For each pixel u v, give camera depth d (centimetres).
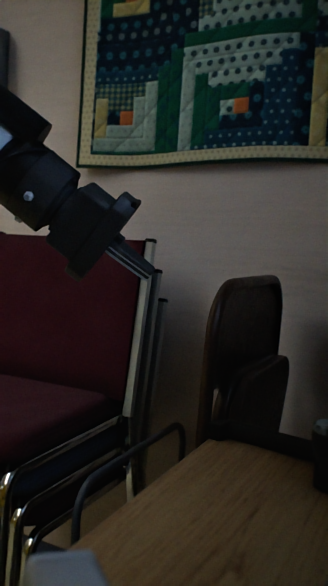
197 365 147.0
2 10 174.9
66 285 144.8
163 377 151.7
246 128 136.5
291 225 134.9
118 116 154.2
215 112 140.6
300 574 42.4
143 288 135.2
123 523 48.8
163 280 151.0
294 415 135.6
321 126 130.1
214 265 144.1
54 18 165.8
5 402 119.1
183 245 148.1
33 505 104.9
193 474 60.0
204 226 145.2
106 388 134.9
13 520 102.2
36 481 105.8
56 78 166.0
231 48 138.2
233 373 100.6
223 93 139.5
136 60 151.8
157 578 41.0
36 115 65.9
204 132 141.9
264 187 137.8
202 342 146.2
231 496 55.2
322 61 129.7
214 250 144.1
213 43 140.7
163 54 147.5
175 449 150.5
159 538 46.7
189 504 53.0
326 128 129.7
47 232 168.8
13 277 151.7
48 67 167.2
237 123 137.7
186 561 43.4
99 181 159.8
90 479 105.8
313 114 130.7
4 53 172.3
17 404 118.3
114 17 153.9
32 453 104.0
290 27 131.8
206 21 141.6
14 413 112.6
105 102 155.2
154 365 142.4
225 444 69.6
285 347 136.2
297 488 57.9
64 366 141.5
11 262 152.6
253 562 43.8
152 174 151.9
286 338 136.1
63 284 145.3
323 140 130.2
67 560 32.2
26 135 65.6
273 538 47.6
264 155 134.6
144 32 150.3
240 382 98.1
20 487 103.9
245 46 136.4
